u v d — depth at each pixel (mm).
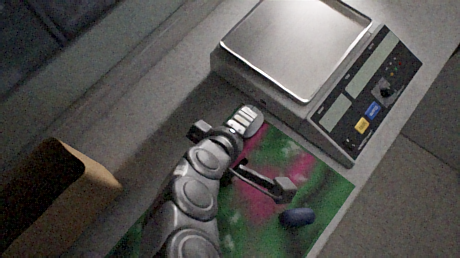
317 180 502
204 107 543
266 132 528
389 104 508
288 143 523
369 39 516
